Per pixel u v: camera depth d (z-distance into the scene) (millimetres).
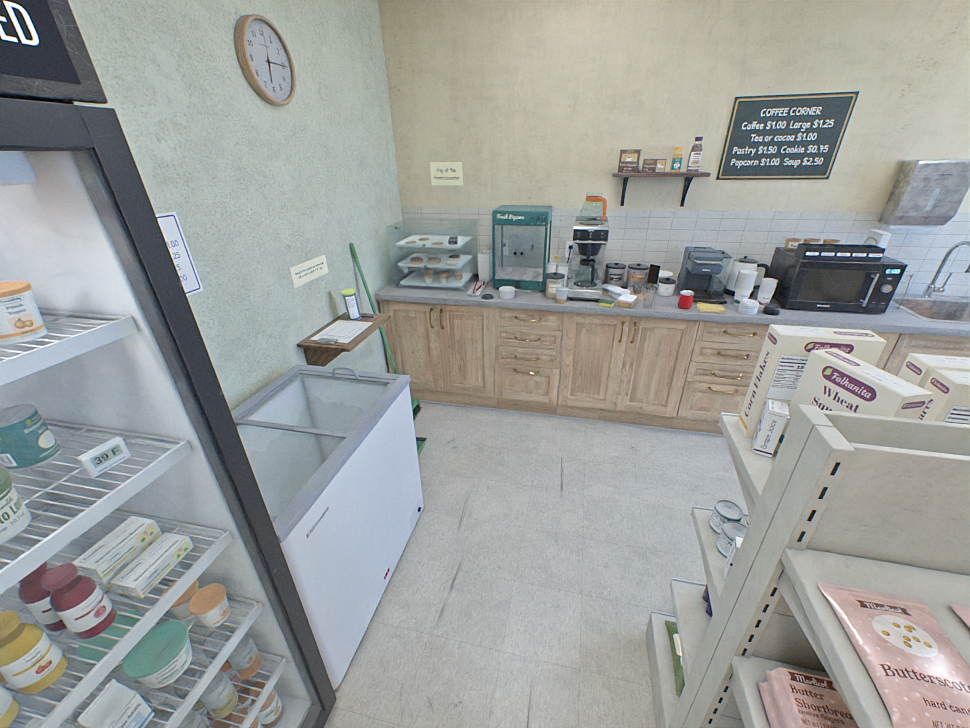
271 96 1728
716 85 2385
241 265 1709
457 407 3170
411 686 1527
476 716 1445
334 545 1368
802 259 2296
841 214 2541
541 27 2436
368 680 1546
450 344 2890
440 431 2902
